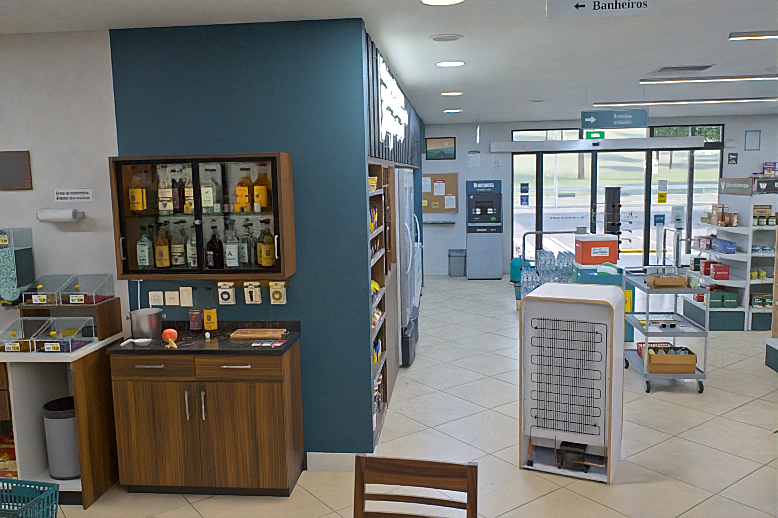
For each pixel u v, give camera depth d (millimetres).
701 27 4266
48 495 3585
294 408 3938
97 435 3867
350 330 4042
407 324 6345
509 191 11910
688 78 6557
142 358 3743
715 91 7834
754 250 7482
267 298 4066
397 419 5025
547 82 6720
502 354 6762
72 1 3323
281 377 3678
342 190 3935
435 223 12011
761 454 4270
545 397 4037
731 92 7975
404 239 6163
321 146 3913
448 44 4639
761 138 11388
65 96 4023
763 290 7840
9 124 4079
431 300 9748
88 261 4146
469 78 6315
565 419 3999
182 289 4102
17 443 3754
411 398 5491
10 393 3717
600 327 3840
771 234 7749
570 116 10927
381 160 5026
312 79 3868
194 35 3900
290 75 3877
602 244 7681
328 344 4067
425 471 2198
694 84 7140
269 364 3675
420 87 6886
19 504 3824
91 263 4146
